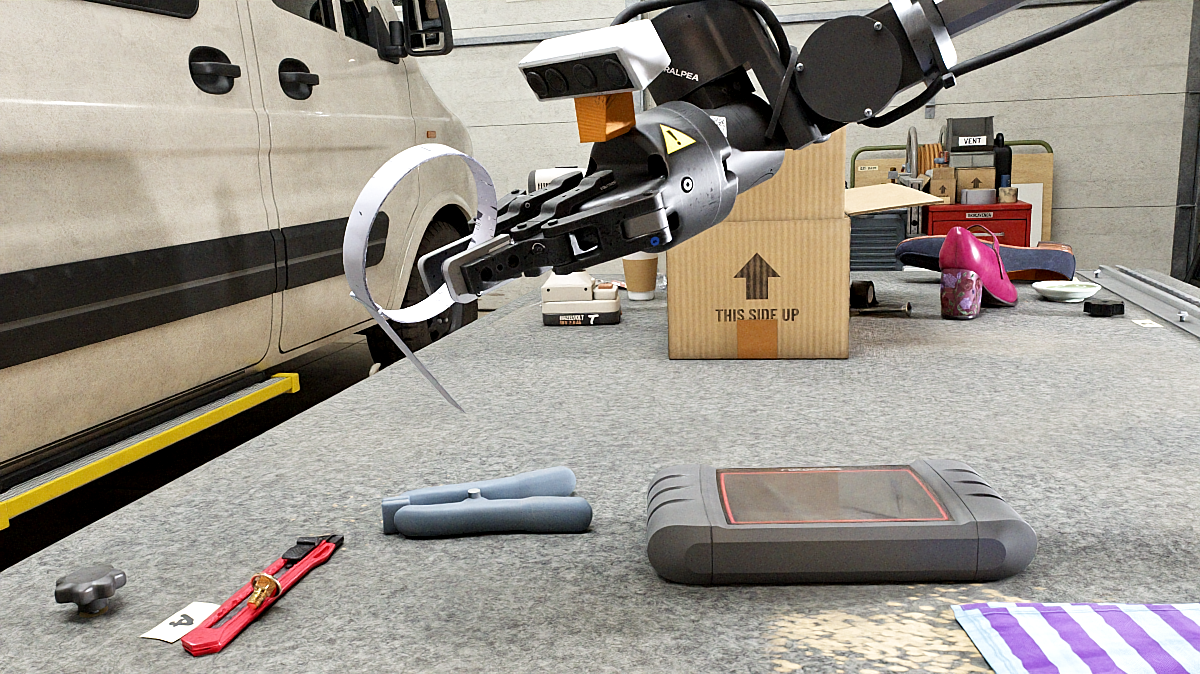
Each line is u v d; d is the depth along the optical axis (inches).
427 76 244.73
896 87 19.95
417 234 152.79
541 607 22.30
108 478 131.23
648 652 20.13
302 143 119.89
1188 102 204.51
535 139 241.26
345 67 131.39
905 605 21.69
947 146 142.60
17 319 78.07
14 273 78.08
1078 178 212.90
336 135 127.89
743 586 22.93
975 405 37.24
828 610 21.60
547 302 57.14
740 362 46.06
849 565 22.59
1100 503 27.08
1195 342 46.34
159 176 95.37
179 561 25.70
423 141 154.82
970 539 22.29
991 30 211.00
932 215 130.34
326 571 24.71
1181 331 48.90
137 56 92.37
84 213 85.95
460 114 244.69
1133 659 18.74
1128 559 23.52
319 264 123.57
